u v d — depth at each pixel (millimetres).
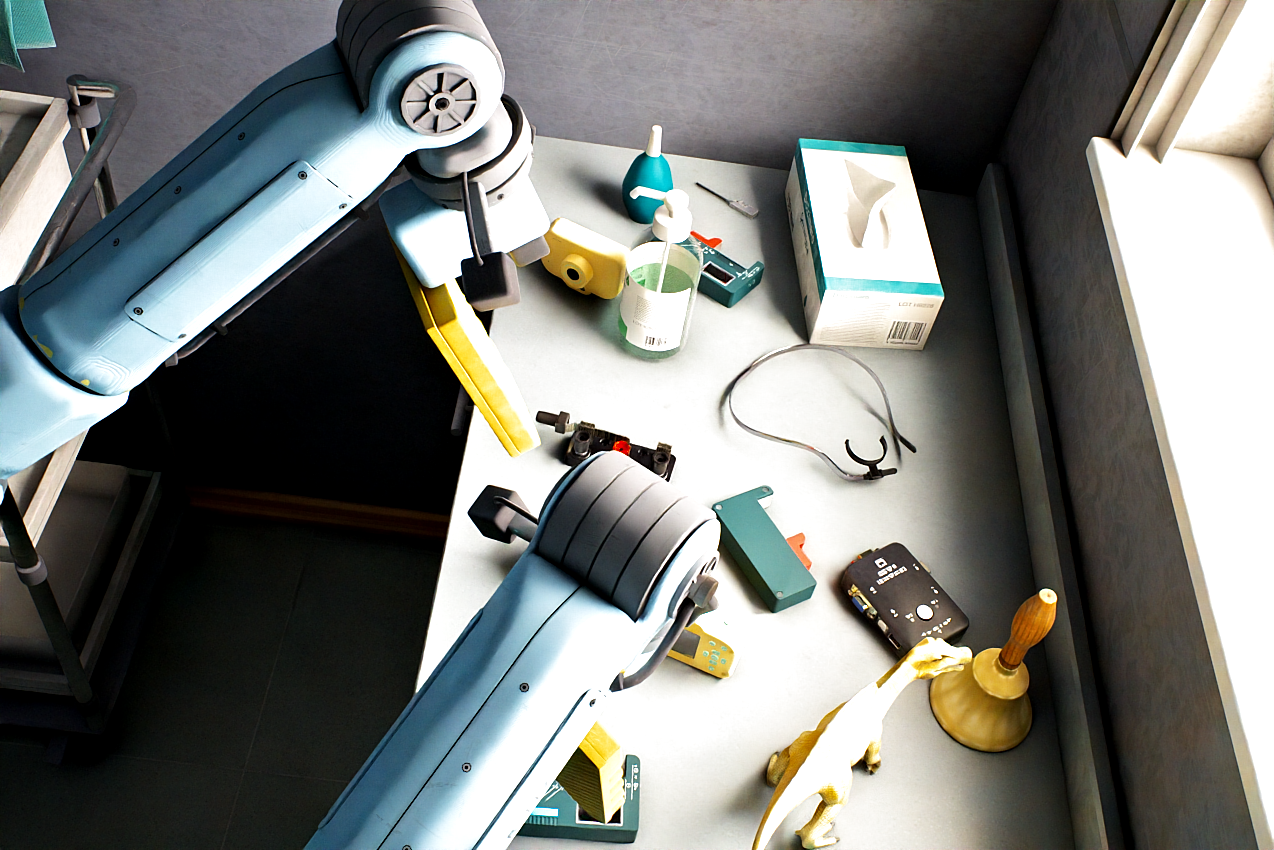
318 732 1877
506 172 690
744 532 1099
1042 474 1147
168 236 654
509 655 605
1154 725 921
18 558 1429
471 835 591
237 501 2081
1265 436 942
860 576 1081
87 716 1703
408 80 619
